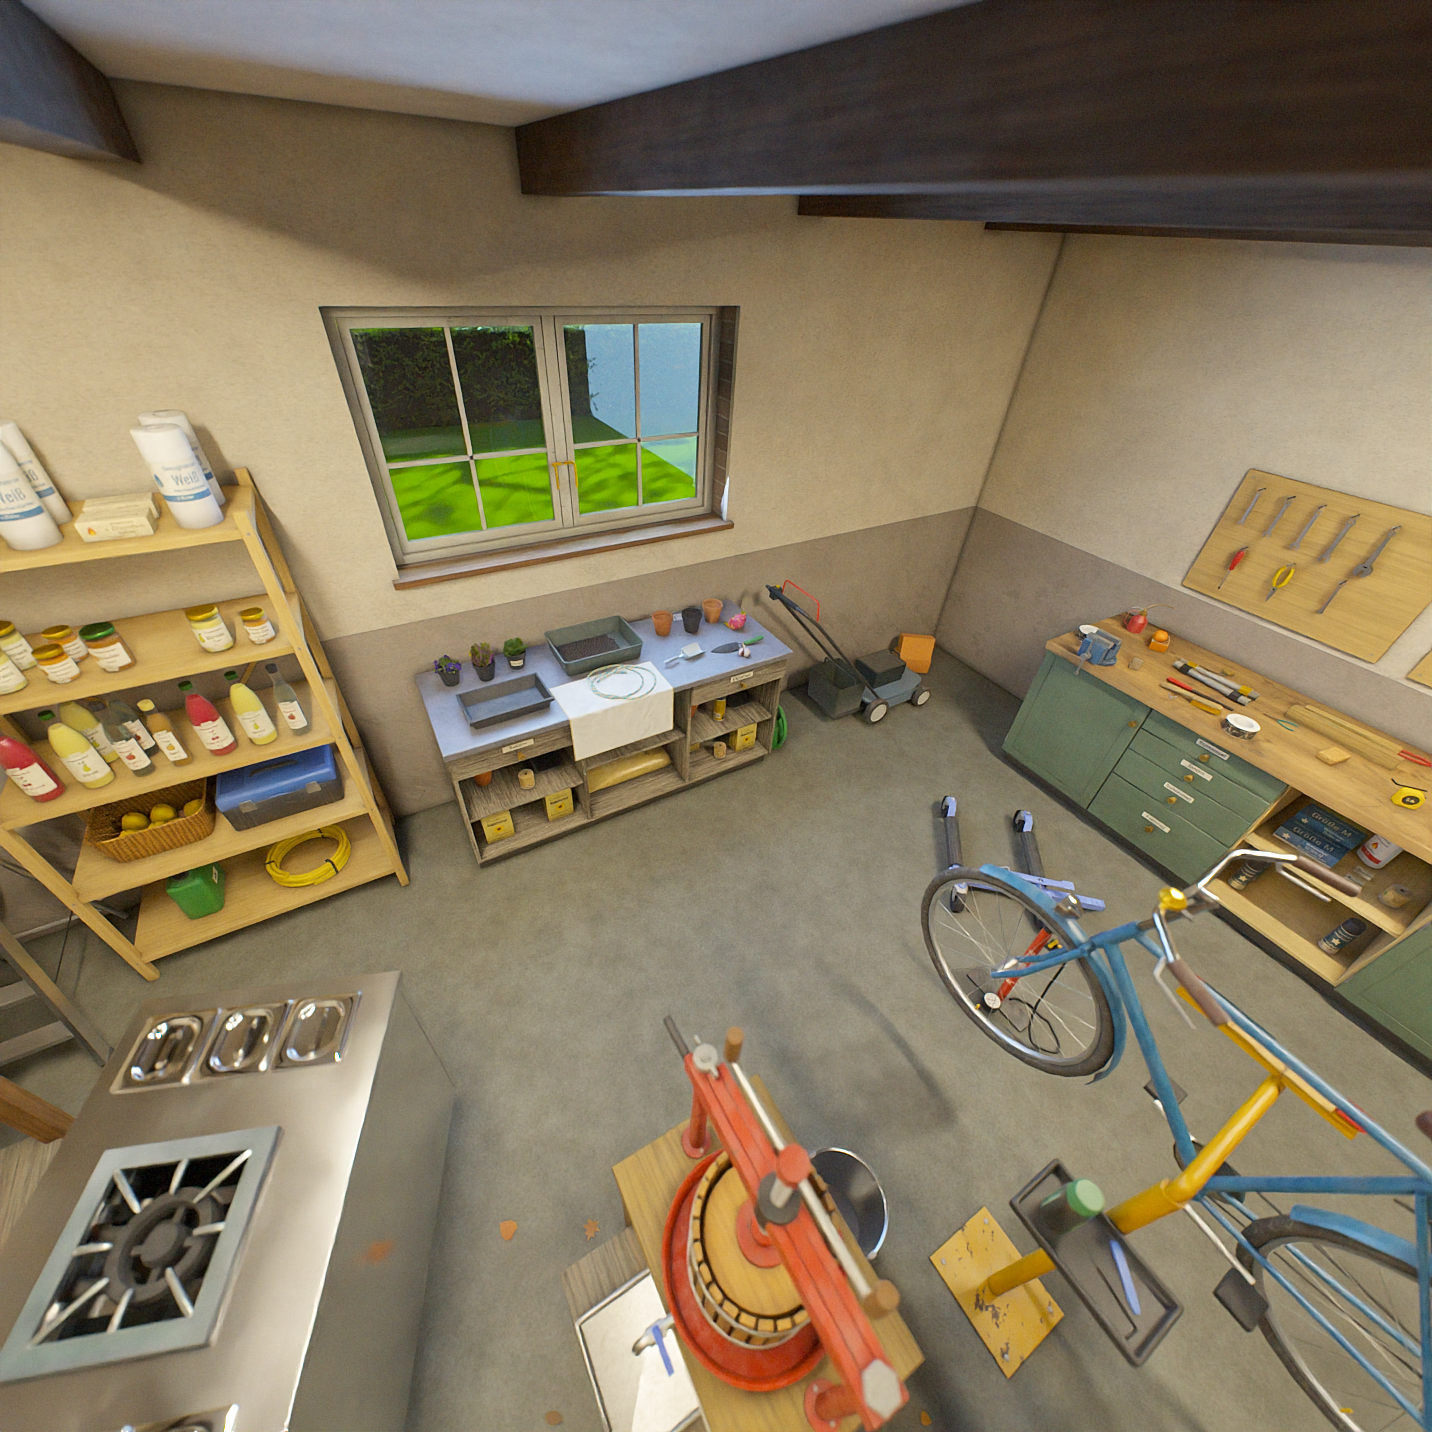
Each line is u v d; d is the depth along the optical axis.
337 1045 1.472
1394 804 2.347
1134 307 3.061
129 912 2.694
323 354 1.983
